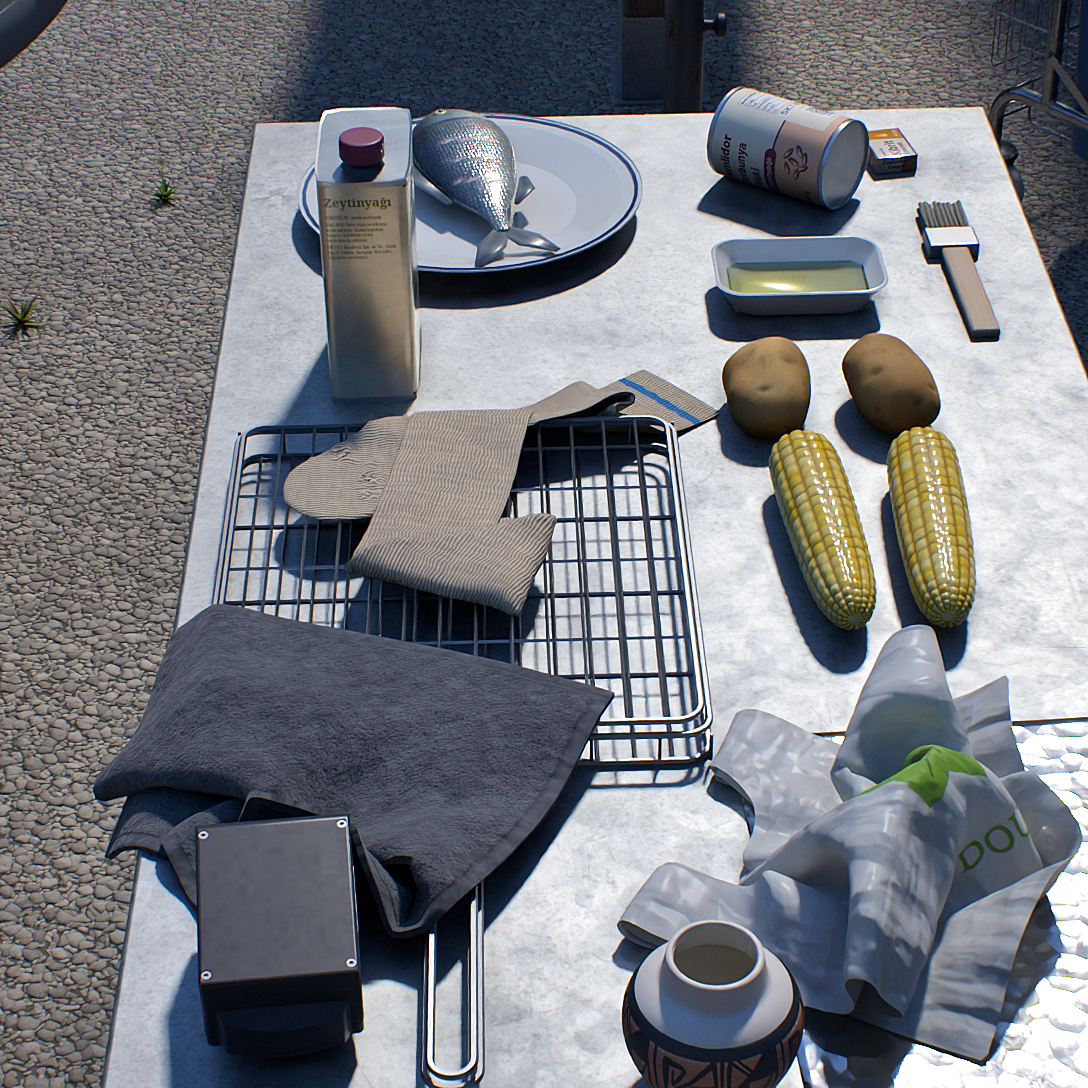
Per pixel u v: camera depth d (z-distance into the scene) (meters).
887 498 1.703
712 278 1.955
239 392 1.827
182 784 1.434
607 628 1.588
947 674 1.544
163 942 1.362
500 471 1.676
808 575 1.585
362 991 1.330
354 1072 1.283
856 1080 1.273
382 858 1.364
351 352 1.790
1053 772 1.467
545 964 1.344
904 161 2.093
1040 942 1.352
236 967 1.257
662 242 2.004
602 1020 1.310
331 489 1.662
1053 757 1.478
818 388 1.820
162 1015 1.318
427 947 1.326
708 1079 1.208
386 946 1.357
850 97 3.941
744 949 1.242
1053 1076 1.274
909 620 1.590
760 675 1.546
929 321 1.896
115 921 2.444
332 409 1.806
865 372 1.756
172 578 2.910
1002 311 1.907
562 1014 1.314
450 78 4.019
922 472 1.643
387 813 1.415
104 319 3.404
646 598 1.613
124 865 2.510
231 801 1.424
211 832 1.318
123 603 2.871
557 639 1.533
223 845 1.312
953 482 1.638
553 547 1.661
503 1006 1.320
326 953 1.263
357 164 1.718
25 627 2.836
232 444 1.770
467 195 2.007
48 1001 2.357
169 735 1.456
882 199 2.059
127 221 3.635
